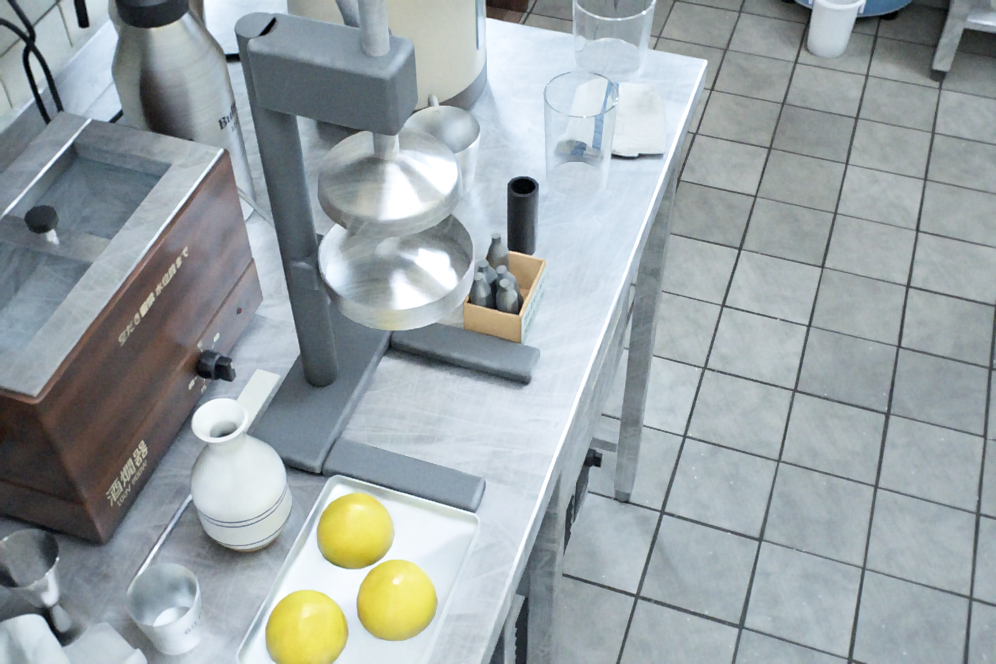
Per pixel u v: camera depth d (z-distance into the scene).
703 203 2.333
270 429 0.930
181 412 0.931
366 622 0.818
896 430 1.962
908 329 2.111
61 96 1.174
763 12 2.765
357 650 0.816
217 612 0.841
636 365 1.620
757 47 2.674
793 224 2.291
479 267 0.975
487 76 1.254
